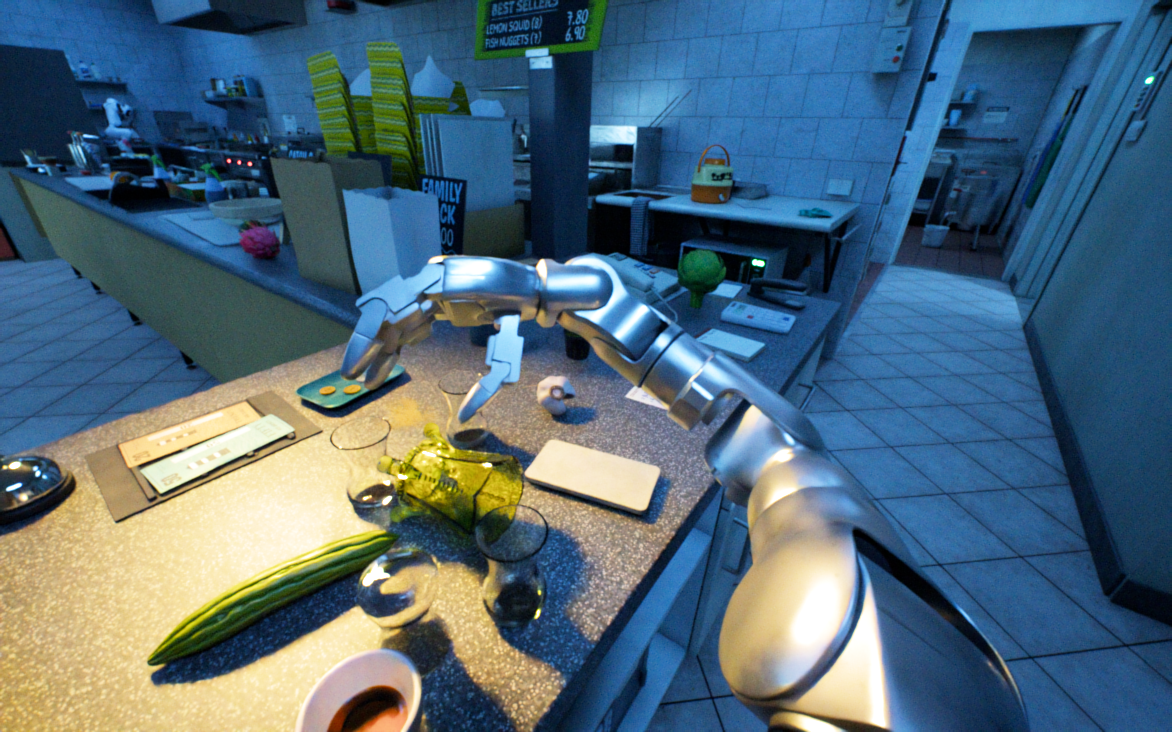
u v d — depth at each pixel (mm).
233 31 5441
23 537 473
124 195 2276
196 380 2509
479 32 1346
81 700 342
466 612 410
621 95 3095
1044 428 2257
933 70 4280
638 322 362
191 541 473
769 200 2579
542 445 626
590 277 361
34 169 3373
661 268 1427
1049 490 1862
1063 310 2752
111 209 2138
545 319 368
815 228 2008
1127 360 1834
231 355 1814
